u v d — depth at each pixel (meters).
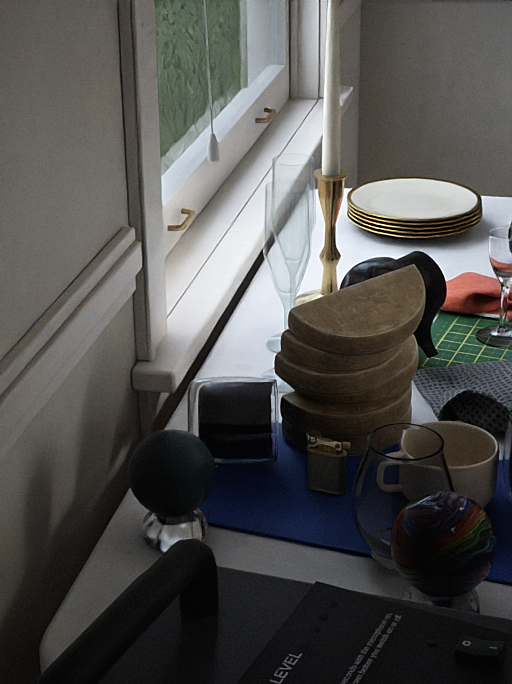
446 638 0.733
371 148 3.065
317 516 1.221
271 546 1.183
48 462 1.223
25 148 1.109
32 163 1.127
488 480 1.195
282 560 1.163
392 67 2.980
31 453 1.178
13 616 1.167
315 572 1.146
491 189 3.045
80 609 1.102
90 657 0.646
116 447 1.424
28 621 1.205
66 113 1.197
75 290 1.225
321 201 1.612
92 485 1.354
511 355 1.529
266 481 1.279
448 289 1.669
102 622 0.669
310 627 0.743
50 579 1.253
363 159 3.080
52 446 1.230
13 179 1.089
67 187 1.214
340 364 1.257
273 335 1.594
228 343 1.574
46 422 1.209
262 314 1.651
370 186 1.978
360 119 3.043
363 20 2.952
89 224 1.282
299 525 1.208
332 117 1.568
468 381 1.458
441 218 1.838
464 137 3.010
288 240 1.888
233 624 0.749
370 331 1.233
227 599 0.771
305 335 1.248
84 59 1.232
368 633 0.738
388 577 1.138
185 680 0.706
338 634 0.737
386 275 1.286
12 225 1.095
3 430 1.057
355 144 3.028
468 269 1.780
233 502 1.245
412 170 3.066
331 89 1.556
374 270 1.478
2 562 1.132
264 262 1.813
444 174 3.054
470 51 2.930
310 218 1.972
